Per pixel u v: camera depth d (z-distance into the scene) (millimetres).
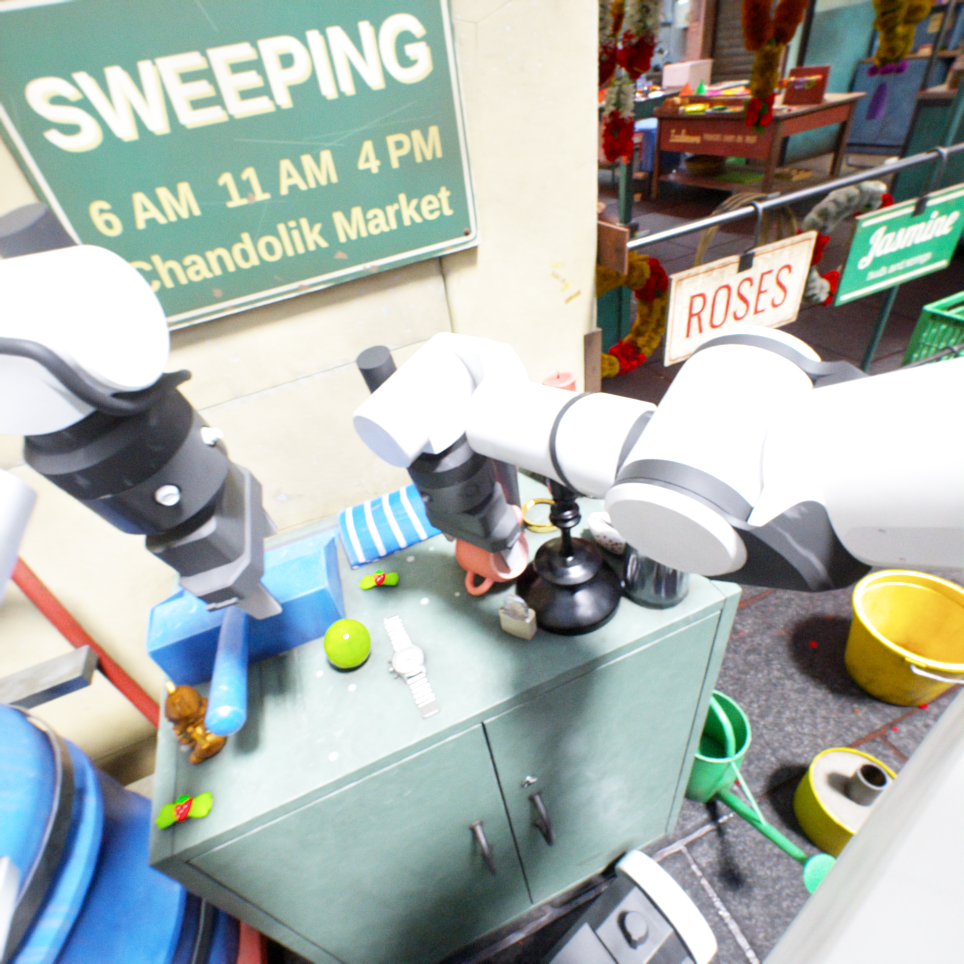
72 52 472
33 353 214
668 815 1074
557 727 659
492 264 735
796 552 242
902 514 209
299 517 850
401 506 847
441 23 556
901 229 922
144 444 288
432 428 449
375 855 672
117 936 591
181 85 510
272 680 639
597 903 976
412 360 463
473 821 726
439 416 451
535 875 969
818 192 812
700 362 301
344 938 793
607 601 626
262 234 603
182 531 347
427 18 550
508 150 661
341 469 829
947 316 1689
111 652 862
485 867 847
